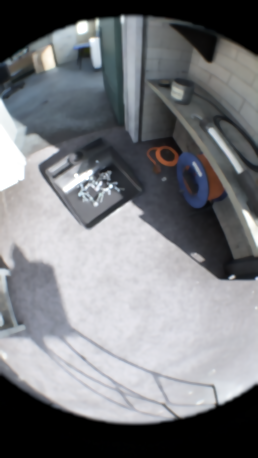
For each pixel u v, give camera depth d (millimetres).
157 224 845
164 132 1006
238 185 364
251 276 517
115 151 880
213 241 817
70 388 497
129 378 562
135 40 351
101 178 915
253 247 326
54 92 1364
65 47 1485
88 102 1224
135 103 726
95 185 913
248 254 653
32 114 1215
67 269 760
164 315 694
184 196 852
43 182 926
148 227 839
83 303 707
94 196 890
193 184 716
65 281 740
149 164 970
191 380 540
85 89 1334
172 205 881
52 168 835
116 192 899
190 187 754
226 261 780
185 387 519
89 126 1094
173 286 742
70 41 1359
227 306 698
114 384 541
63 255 783
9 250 778
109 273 761
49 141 1050
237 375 500
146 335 659
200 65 455
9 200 885
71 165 863
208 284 742
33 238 808
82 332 655
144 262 781
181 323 678
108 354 617
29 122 1165
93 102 1220
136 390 524
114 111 1125
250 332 626
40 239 807
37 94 1400
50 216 852
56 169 855
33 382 457
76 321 674
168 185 922
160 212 867
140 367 591
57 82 1491
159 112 826
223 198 707
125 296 725
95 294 725
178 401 463
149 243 812
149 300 720
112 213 833
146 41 371
